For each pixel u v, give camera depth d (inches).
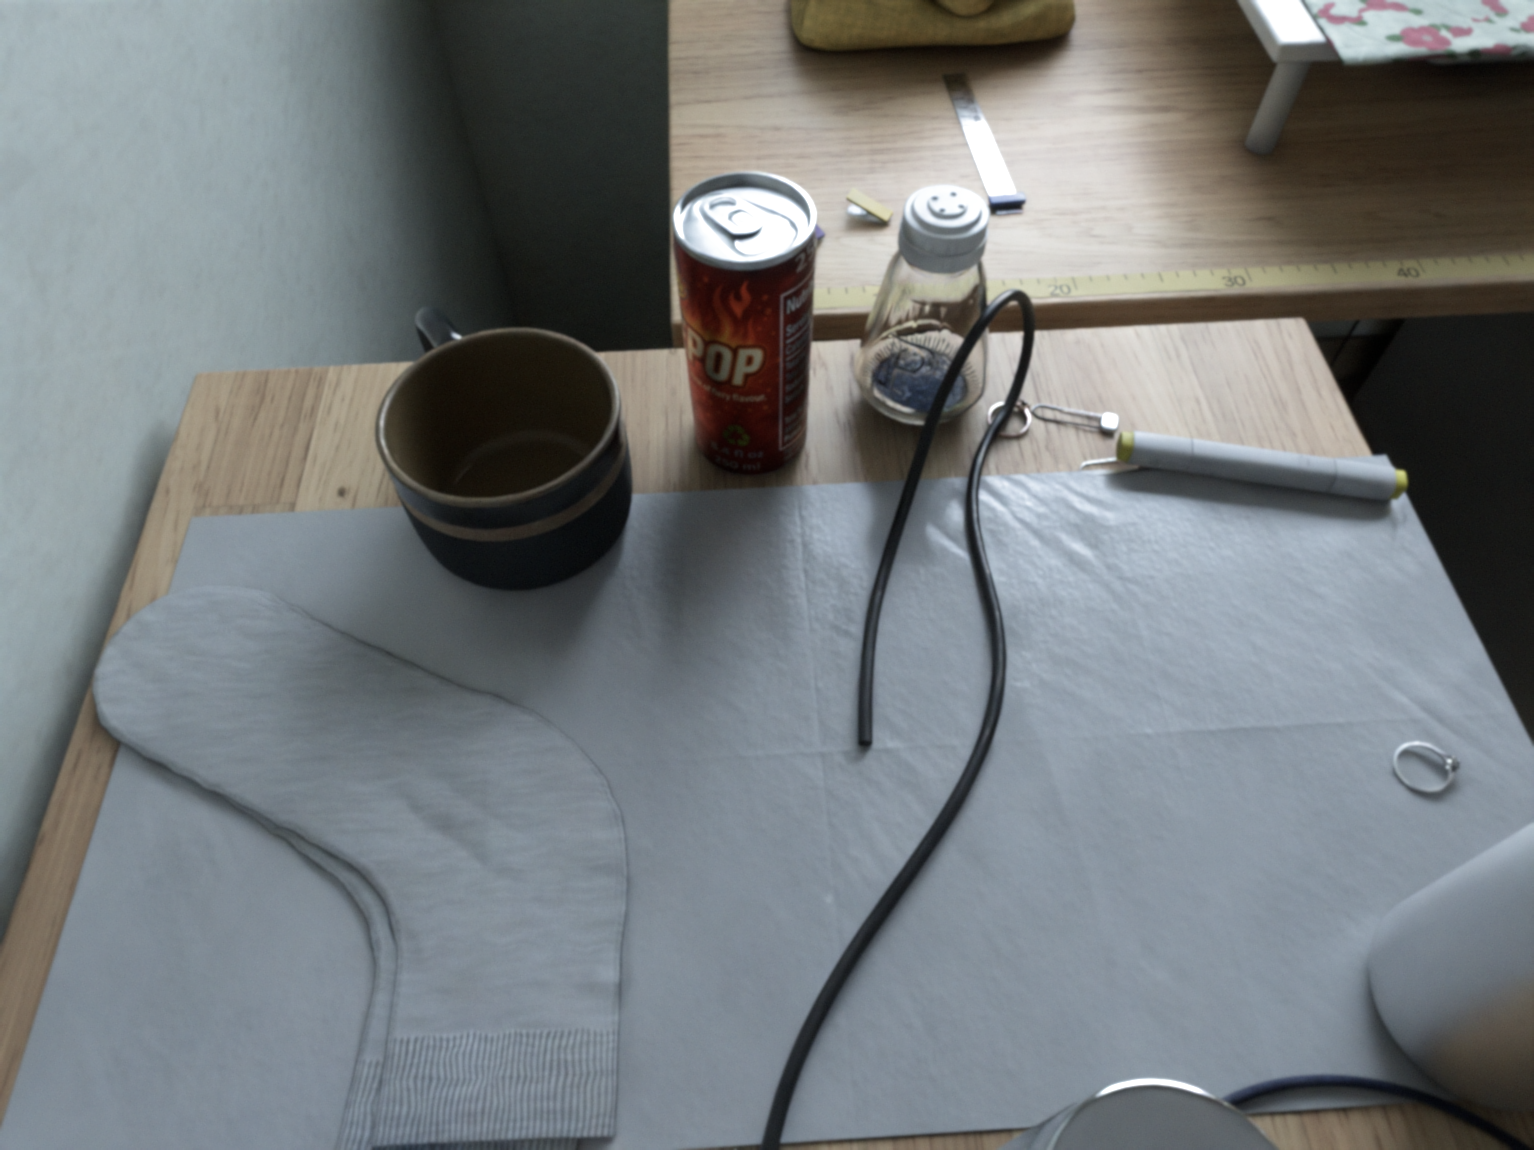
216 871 14.65
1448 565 53.66
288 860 14.73
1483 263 23.68
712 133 26.88
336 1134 12.80
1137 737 15.59
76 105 18.22
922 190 16.48
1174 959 13.81
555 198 49.48
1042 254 24.09
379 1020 13.45
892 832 14.83
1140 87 27.75
